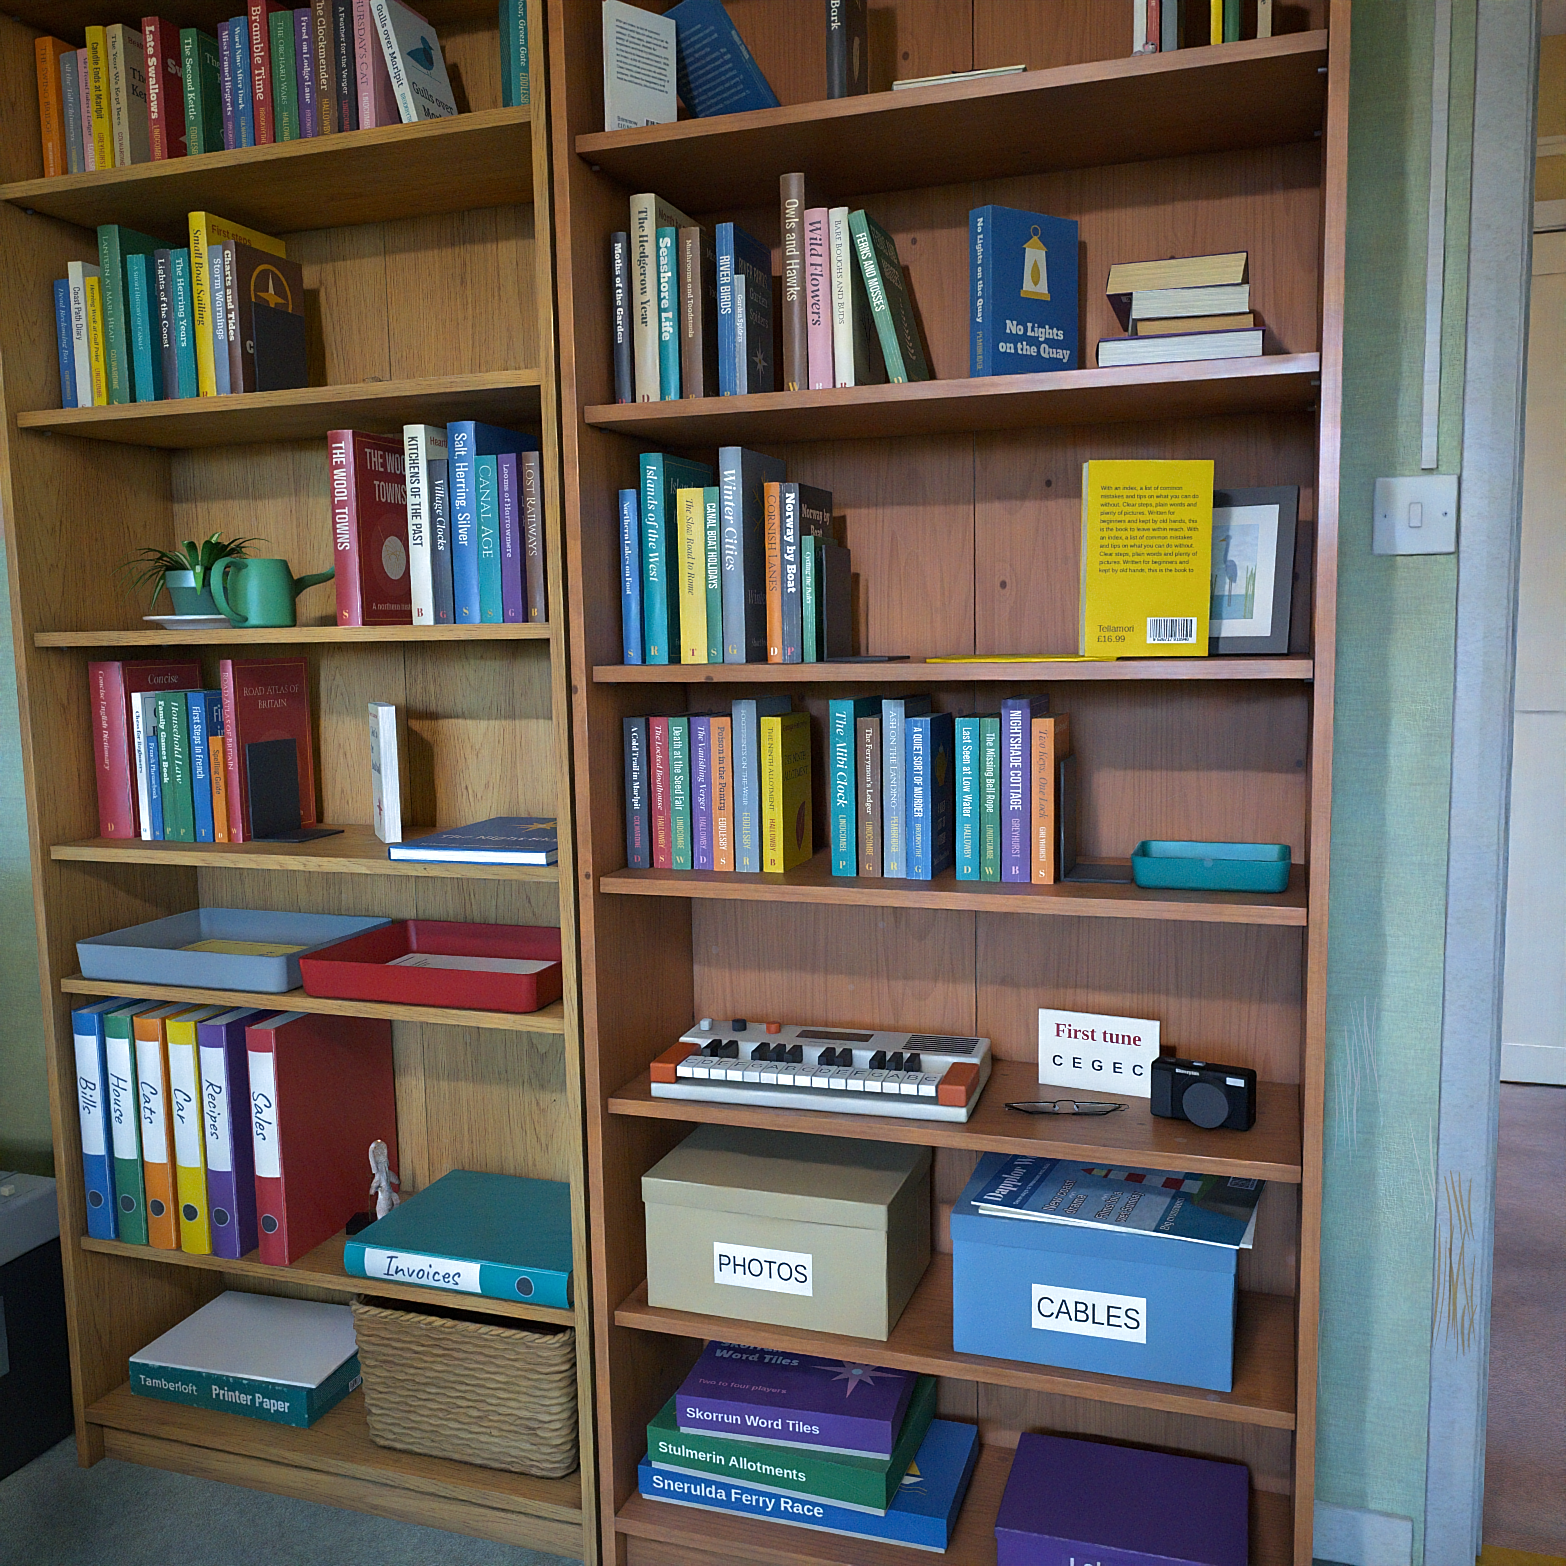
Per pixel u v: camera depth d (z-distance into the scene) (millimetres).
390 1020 2077
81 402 1885
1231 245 1594
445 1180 2018
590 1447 1711
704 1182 1668
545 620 1710
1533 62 1508
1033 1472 1702
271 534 2048
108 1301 2012
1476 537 1564
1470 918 1609
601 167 1598
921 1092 1569
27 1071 2360
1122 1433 1790
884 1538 1655
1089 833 1719
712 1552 1708
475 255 1895
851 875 1613
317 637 1726
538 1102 2011
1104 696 1695
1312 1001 1384
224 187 1773
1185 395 1463
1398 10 1543
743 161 1587
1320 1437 1743
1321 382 1320
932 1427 1812
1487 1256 1698
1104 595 1470
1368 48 1556
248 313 1811
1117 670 1424
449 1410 1813
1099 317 1648
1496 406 1544
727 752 1649
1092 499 1459
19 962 2339
